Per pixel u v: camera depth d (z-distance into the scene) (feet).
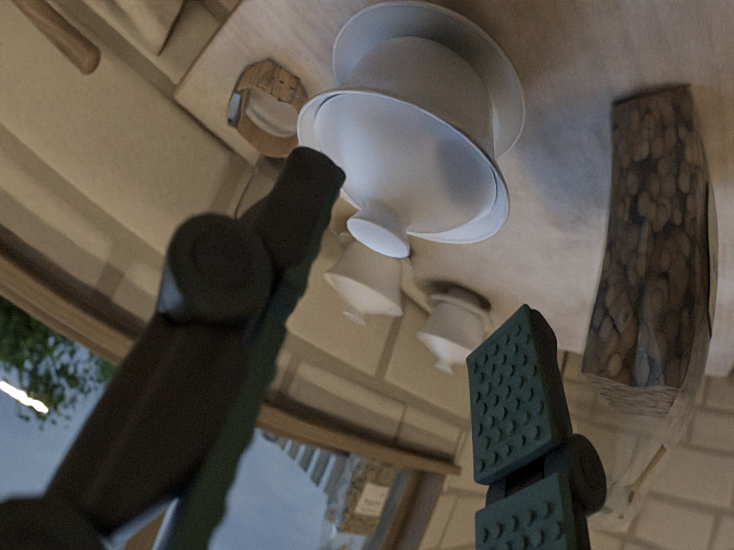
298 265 0.187
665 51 0.342
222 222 0.175
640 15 0.333
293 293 0.180
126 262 1.204
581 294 0.987
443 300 1.557
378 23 0.511
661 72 0.366
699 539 1.783
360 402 1.827
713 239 0.299
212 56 0.914
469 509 2.577
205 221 0.170
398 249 0.487
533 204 0.767
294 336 1.616
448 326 1.378
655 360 0.277
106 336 1.052
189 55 1.333
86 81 1.109
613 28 0.371
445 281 1.493
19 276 0.892
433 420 2.215
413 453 2.008
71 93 1.079
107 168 1.158
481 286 1.342
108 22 1.156
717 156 0.385
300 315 1.629
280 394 1.565
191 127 1.345
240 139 1.285
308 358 1.658
